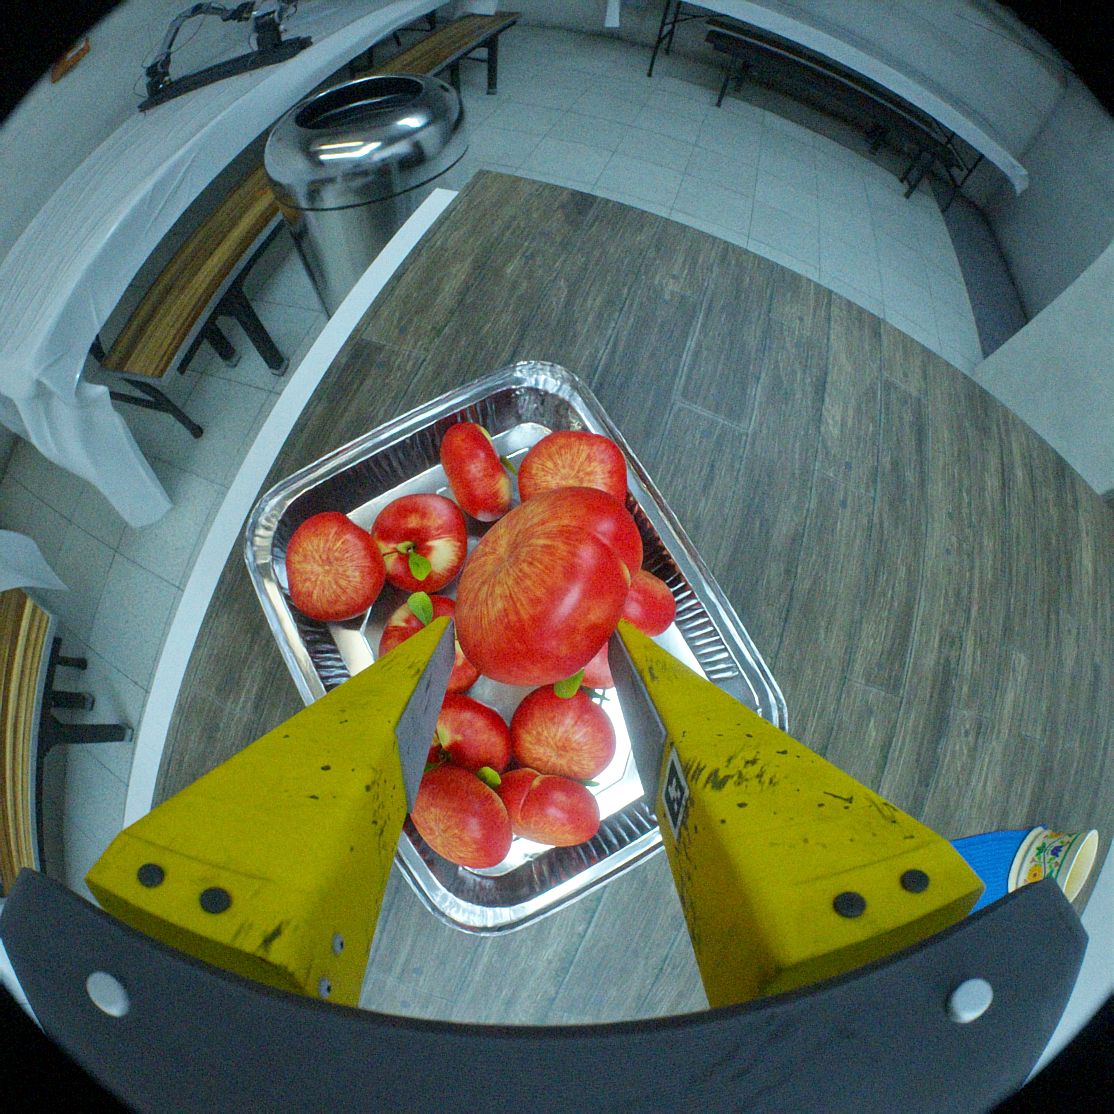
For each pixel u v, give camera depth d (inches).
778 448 16.06
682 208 63.01
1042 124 39.23
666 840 3.48
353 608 11.69
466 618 5.99
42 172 21.96
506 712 13.29
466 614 6.01
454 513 12.69
